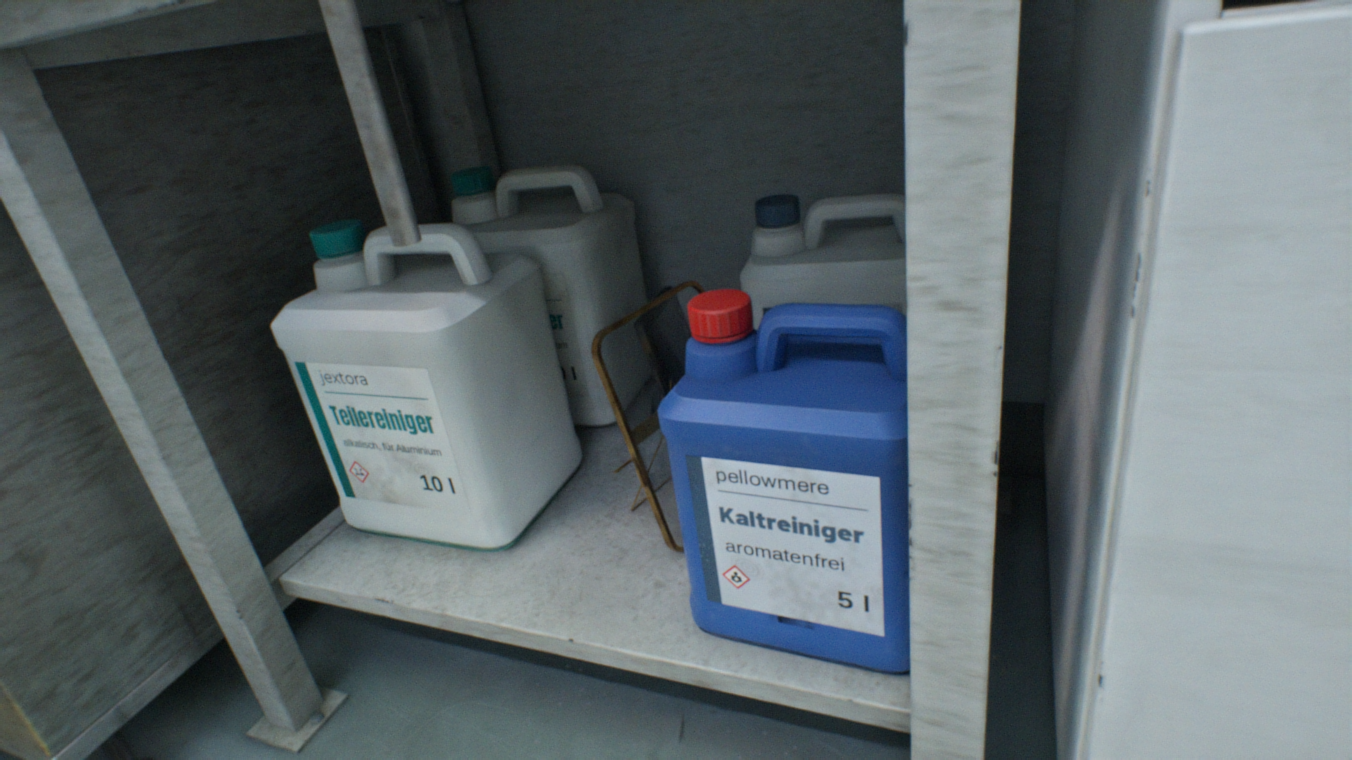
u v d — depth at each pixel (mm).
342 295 791
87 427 742
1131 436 366
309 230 967
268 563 935
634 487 884
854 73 942
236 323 881
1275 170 298
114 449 766
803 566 579
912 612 459
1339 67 277
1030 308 987
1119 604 406
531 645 708
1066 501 641
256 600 810
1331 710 387
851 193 1008
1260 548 365
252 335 900
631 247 1038
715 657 639
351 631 1013
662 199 1115
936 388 389
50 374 711
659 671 655
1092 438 483
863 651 590
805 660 623
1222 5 318
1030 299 982
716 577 623
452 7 1046
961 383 383
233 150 868
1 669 687
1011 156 330
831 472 531
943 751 499
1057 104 875
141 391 691
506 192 991
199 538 751
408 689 907
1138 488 374
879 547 542
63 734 735
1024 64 869
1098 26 568
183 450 730
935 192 347
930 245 358
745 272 823
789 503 558
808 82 967
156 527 808
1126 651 417
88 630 751
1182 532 376
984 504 408
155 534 807
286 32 819
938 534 427
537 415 841
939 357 381
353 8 333
